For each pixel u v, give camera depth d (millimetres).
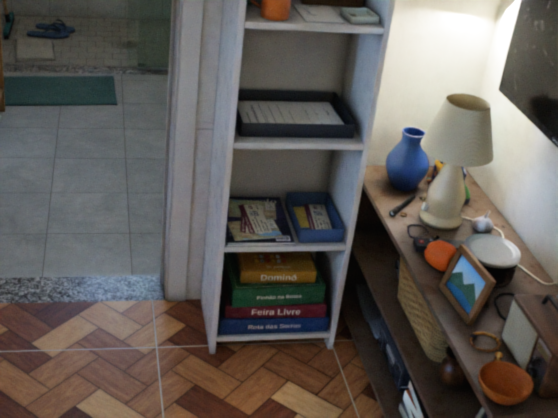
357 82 2400
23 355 2539
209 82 2476
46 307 2759
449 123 2220
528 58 2158
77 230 3192
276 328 2652
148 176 3629
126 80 4562
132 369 2541
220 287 2512
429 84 2614
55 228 3187
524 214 2378
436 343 2202
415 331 2333
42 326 2671
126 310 2793
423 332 2272
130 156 3776
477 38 2560
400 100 2626
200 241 2767
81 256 3042
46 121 4007
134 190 3509
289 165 2666
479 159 2234
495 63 2551
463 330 1975
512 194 2449
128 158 3757
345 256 2537
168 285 2825
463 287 2036
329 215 2659
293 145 2302
